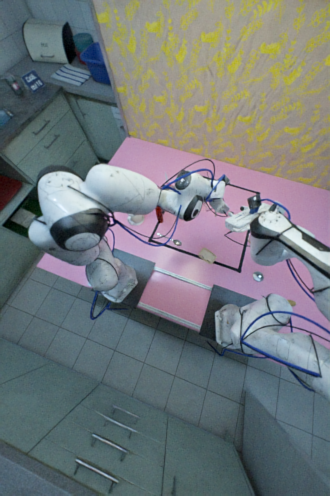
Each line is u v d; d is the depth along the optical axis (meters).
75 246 0.336
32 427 0.777
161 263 1.034
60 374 1.229
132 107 1.207
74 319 1.592
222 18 0.720
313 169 1.150
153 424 1.081
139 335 1.547
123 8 0.795
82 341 1.525
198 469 0.881
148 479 0.741
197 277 1.004
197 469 0.879
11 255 1.505
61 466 0.668
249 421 1.249
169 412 1.348
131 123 1.325
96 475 0.682
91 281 0.597
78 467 0.666
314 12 0.634
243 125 1.059
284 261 1.045
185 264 1.033
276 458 0.918
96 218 0.340
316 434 1.306
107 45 0.940
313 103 0.857
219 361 1.478
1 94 1.370
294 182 1.275
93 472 0.689
